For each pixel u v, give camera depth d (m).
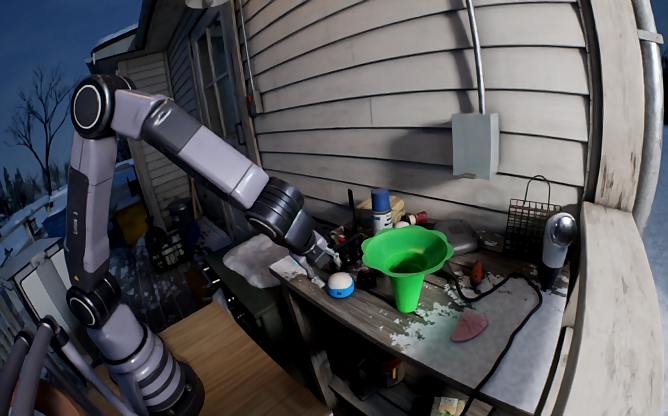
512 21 0.420
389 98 0.773
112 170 0.303
